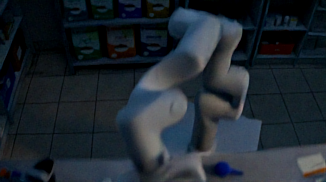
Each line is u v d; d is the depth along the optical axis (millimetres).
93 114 2344
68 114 2339
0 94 2088
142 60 2559
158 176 667
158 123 634
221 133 1360
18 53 2459
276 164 1071
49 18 2582
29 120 2292
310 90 2543
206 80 1038
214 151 1299
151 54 2561
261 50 2626
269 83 2588
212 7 2427
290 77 2642
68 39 2773
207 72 1022
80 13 2207
